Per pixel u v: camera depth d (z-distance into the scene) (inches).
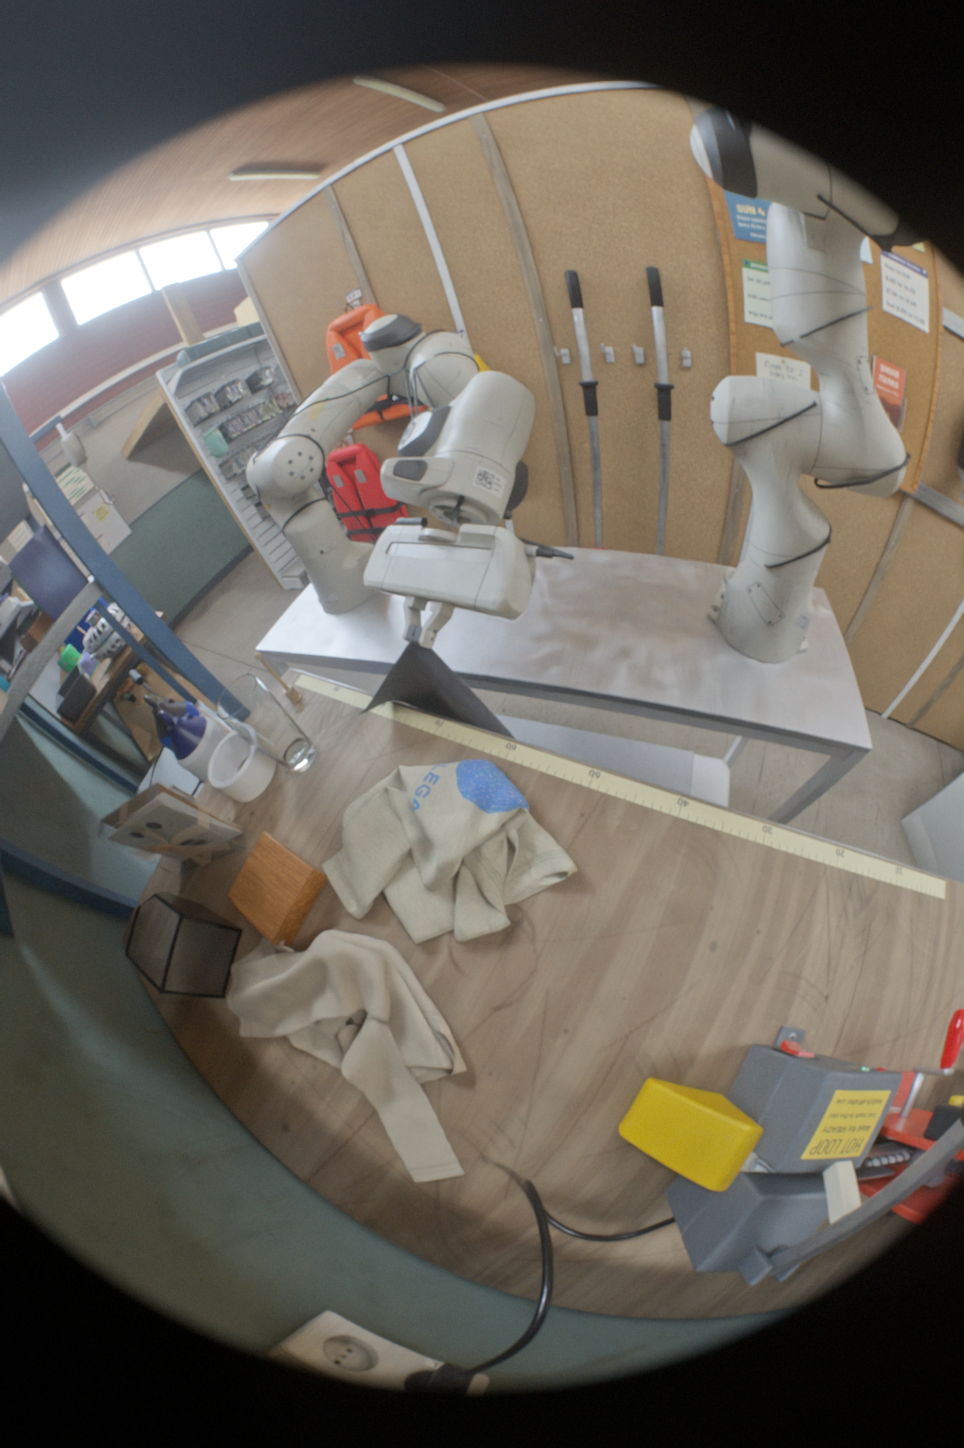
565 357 29.89
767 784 43.98
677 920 11.13
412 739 18.40
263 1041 11.12
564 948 11.68
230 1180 4.84
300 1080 9.99
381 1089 9.52
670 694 18.55
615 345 26.22
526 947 12.01
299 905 13.83
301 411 18.22
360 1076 9.34
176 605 128.44
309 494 24.33
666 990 9.85
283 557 105.86
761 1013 8.14
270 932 12.92
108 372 50.89
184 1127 6.13
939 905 6.45
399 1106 9.07
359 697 20.97
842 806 37.93
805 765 43.30
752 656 18.31
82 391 46.50
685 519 41.48
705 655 19.35
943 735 32.67
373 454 52.84
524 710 61.50
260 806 18.35
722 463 32.19
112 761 47.96
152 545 108.26
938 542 17.85
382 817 15.51
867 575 29.39
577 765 15.55
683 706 17.96
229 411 67.48
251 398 70.64
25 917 8.40
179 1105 7.15
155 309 46.83
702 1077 7.54
